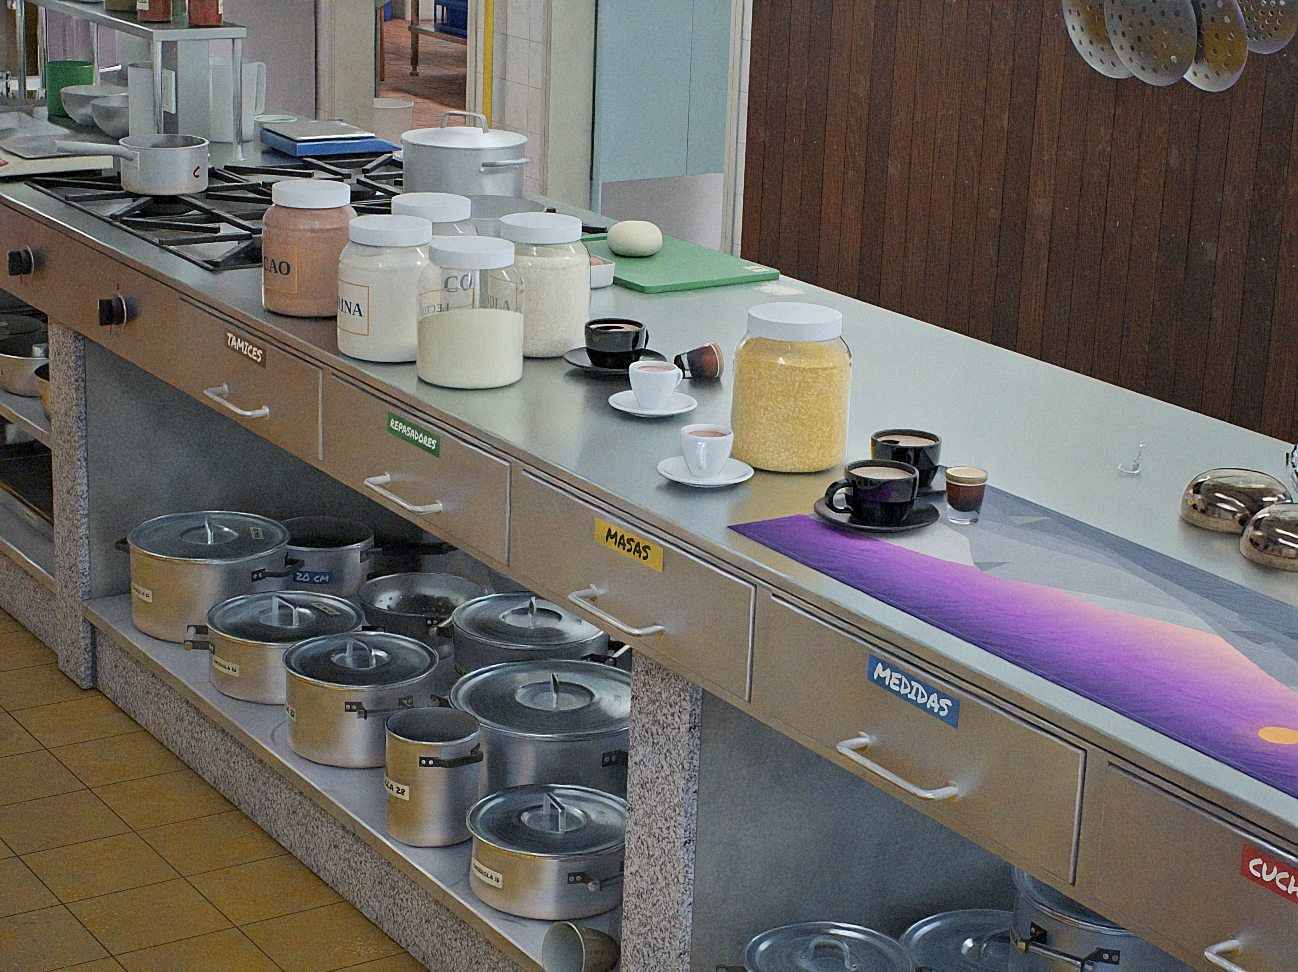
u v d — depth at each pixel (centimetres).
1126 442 344.8
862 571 288.2
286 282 393.9
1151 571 292.1
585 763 393.4
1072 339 649.6
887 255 707.5
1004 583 286.1
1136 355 631.2
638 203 870.4
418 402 353.4
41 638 512.0
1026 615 276.0
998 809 259.8
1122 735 244.5
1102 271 637.5
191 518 482.3
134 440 481.1
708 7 866.7
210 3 514.4
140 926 396.3
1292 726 248.2
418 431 354.0
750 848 323.5
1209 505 308.2
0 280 489.3
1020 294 664.3
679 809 316.3
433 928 382.8
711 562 299.2
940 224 687.0
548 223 375.2
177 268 425.9
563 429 340.3
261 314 396.6
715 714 314.7
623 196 866.1
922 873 341.5
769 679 290.8
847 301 421.2
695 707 312.3
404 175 467.9
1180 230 613.4
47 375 504.8
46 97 586.4
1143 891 243.3
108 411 476.7
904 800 273.3
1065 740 250.9
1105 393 369.6
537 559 331.2
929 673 267.1
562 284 373.7
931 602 279.0
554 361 375.3
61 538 487.5
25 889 406.9
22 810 435.4
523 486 331.8
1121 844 245.1
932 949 333.0
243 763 434.8
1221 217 601.8
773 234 750.6
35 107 581.9
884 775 268.2
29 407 507.4
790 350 326.8
